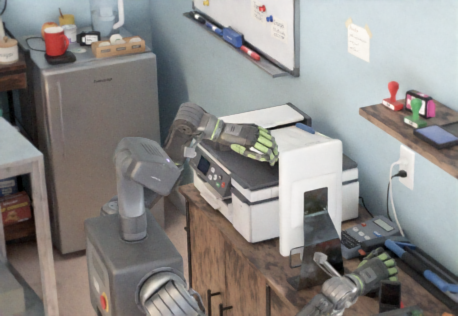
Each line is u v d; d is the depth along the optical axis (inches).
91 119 179.49
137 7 198.26
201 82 183.00
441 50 117.49
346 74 137.43
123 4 196.96
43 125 180.47
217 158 134.35
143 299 98.88
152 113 183.65
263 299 127.44
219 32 166.12
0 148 152.54
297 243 120.22
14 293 160.34
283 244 119.76
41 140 183.86
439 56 118.05
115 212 111.04
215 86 177.70
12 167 148.89
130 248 102.05
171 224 198.76
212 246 139.63
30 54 181.17
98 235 104.48
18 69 174.39
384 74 129.10
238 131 113.24
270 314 126.47
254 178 128.48
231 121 139.09
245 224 129.24
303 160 116.61
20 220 188.89
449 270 120.11
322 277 120.95
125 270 98.82
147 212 108.51
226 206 134.31
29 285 169.88
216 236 137.64
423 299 118.27
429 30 118.86
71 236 185.72
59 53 177.65
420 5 119.54
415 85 123.44
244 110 168.78
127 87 180.07
